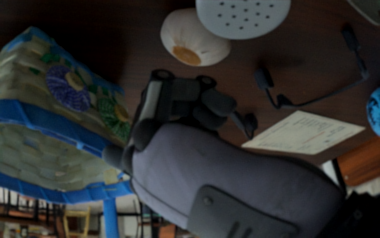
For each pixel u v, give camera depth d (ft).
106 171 1.050
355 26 0.835
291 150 1.928
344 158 2.476
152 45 0.903
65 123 0.619
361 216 0.267
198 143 0.350
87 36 0.831
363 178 2.269
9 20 0.708
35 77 0.628
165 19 0.739
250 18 0.428
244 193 0.323
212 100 0.485
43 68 0.672
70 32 0.804
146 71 1.028
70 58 0.795
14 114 0.529
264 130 1.588
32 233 10.573
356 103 1.357
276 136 1.667
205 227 0.363
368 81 1.161
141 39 0.872
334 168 2.575
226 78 1.103
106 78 1.044
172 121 0.552
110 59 0.947
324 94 1.256
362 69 0.816
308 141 1.794
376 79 1.146
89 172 1.082
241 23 0.438
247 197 0.322
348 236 0.256
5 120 0.523
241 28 0.448
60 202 1.060
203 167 0.339
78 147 0.650
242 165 0.335
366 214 0.270
